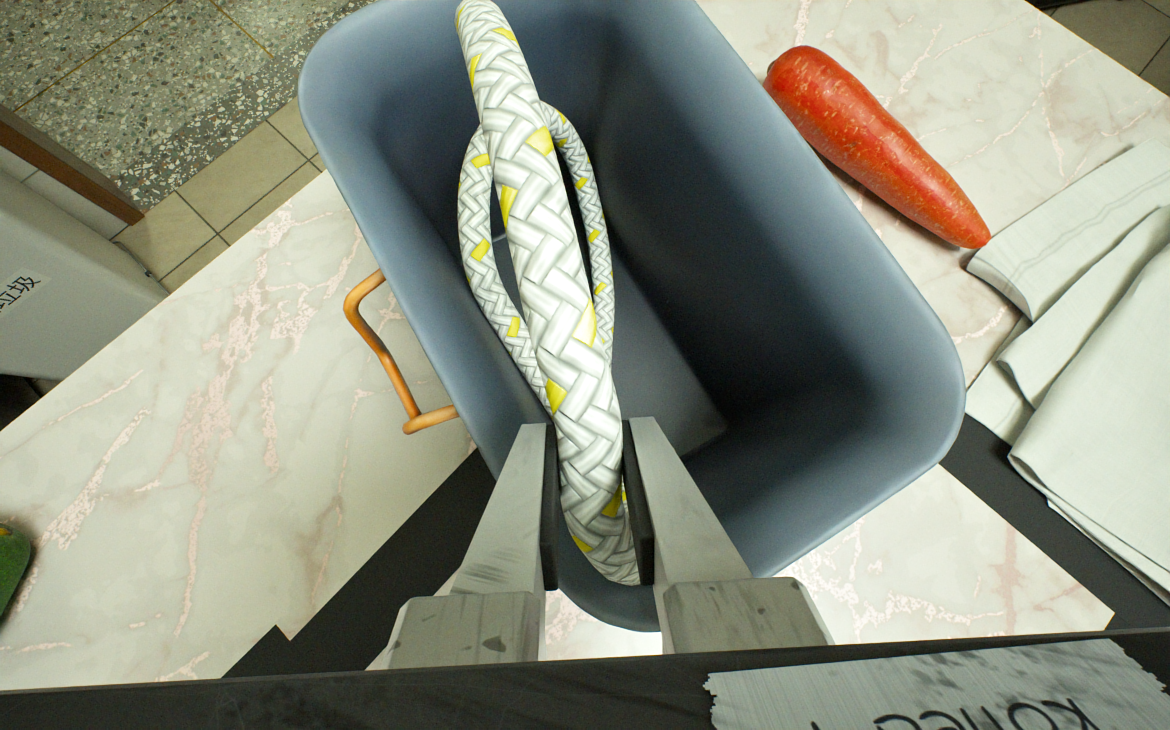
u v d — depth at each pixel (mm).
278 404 282
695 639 53
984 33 351
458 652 54
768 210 175
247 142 1180
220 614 256
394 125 201
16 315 796
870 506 138
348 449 277
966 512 275
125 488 270
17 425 276
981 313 302
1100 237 310
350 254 303
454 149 229
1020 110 336
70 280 822
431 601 60
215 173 1159
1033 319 292
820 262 167
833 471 150
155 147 1172
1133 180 319
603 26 202
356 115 179
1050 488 272
